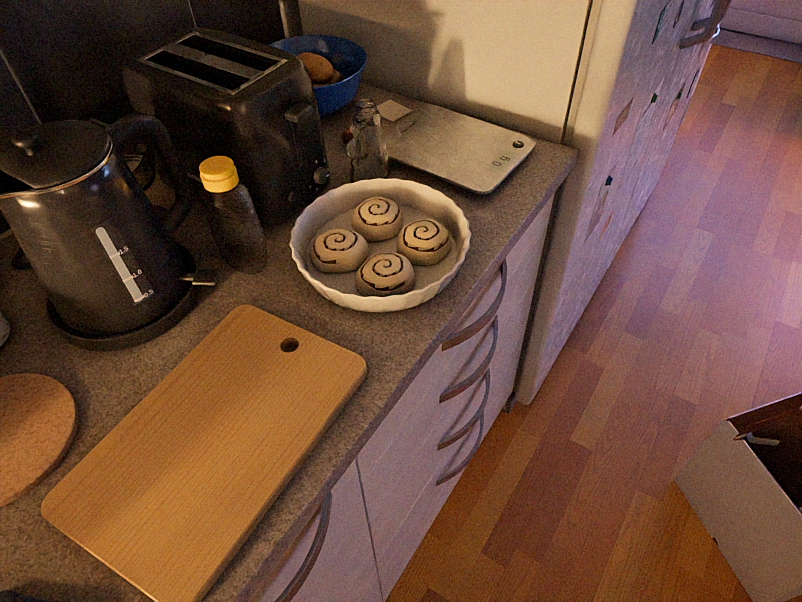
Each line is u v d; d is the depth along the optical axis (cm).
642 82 105.5
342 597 88.2
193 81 72.5
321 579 75.8
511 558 137.5
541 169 90.5
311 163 82.0
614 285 196.1
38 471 57.0
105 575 51.3
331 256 73.6
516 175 89.6
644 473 151.1
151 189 88.9
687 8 115.7
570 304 142.9
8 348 68.6
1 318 68.3
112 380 65.3
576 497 147.1
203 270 71.0
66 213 56.5
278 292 73.9
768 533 120.2
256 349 65.8
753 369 172.3
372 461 74.4
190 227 82.7
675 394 167.0
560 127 94.8
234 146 72.4
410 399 77.8
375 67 107.8
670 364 174.0
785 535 115.6
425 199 82.3
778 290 193.2
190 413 60.4
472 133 94.4
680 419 161.5
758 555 124.8
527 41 88.4
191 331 69.8
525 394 150.4
